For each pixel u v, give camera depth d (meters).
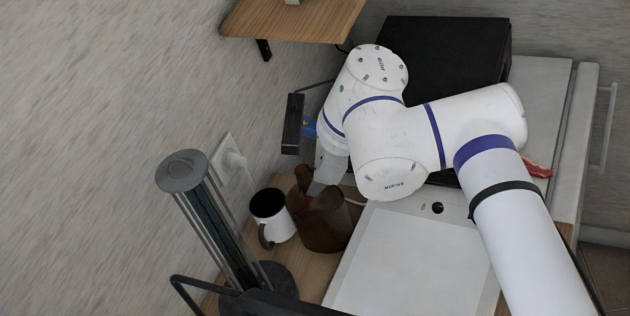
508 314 1.086
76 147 0.911
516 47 1.603
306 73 1.563
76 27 0.881
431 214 1.218
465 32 1.447
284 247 1.306
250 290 0.899
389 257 1.176
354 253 1.202
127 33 0.974
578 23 1.478
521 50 1.604
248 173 1.280
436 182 1.337
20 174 0.828
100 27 0.922
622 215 1.933
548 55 1.583
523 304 0.661
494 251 0.721
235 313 1.187
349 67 0.906
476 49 1.398
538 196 0.749
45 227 0.879
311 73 1.589
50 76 0.852
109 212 0.991
